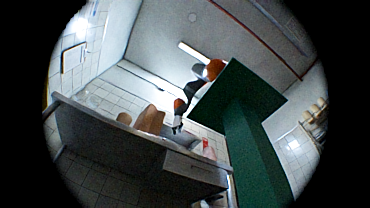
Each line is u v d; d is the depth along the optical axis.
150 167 0.934
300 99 2.069
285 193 0.242
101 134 0.737
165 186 0.856
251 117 0.444
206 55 2.181
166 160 0.706
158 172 0.697
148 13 1.833
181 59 2.255
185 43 2.085
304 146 1.693
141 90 1.938
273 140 2.252
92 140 0.789
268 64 2.175
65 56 0.876
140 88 1.958
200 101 0.540
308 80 2.033
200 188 0.835
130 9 1.554
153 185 0.864
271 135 2.338
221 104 0.542
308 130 1.711
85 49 1.093
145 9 1.798
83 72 1.286
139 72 2.249
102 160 0.953
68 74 1.048
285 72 2.227
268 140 0.386
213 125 0.622
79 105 0.637
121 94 1.667
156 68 2.389
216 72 0.758
